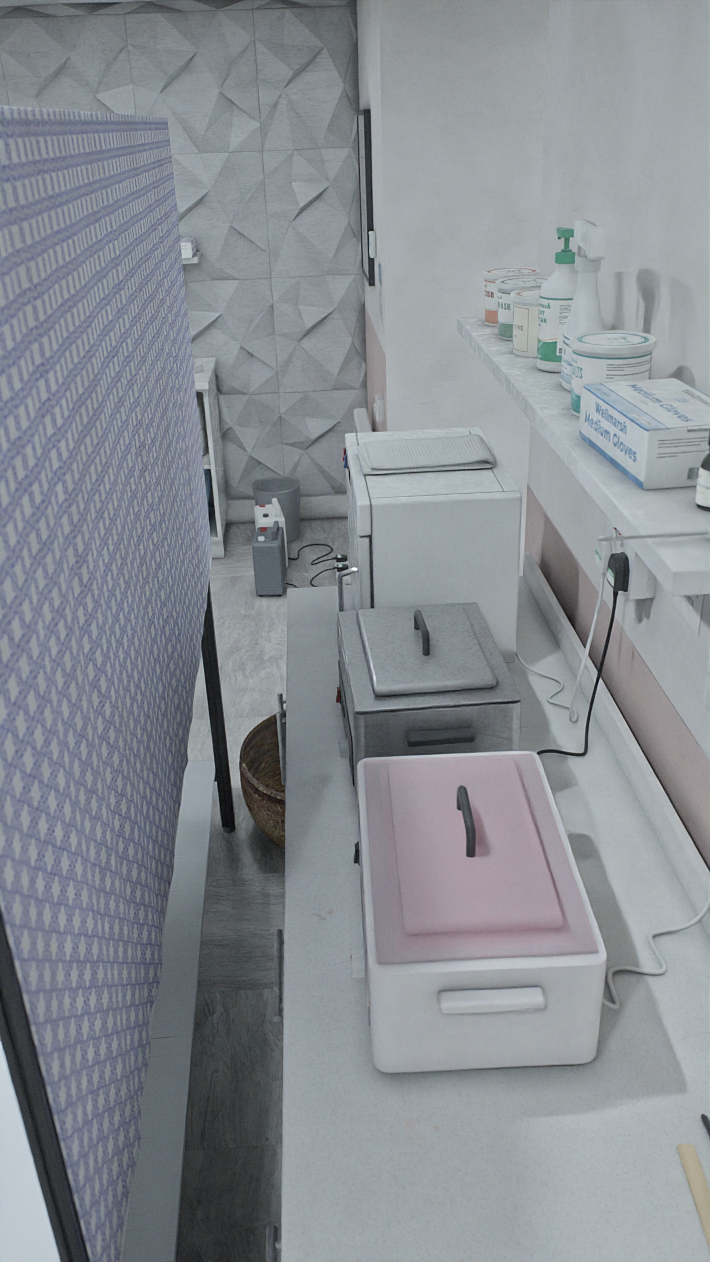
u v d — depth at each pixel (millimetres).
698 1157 1029
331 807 1576
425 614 1700
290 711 1837
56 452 926
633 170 1529
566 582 2076
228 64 4325
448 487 1812
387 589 1829
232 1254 1844
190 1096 2148
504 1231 968
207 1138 2058
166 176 2062
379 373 4097
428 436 2106
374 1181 1018
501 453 3929
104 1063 957
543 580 2167
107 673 1082
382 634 1640
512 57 3323
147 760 1325
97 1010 938
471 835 1157
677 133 1347
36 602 816
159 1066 1940
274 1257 1057
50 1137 779
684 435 1051
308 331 4838
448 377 3785
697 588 894
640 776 1543
